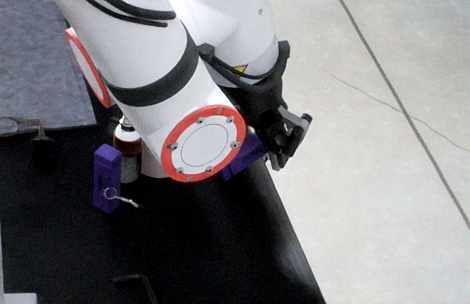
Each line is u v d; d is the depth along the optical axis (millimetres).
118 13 965
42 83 1497
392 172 2786
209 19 1167
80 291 1275
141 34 992
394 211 2698
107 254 1314
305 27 3146
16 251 1307
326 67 3037
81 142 1434
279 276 1311
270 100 1298
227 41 1202
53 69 1518
